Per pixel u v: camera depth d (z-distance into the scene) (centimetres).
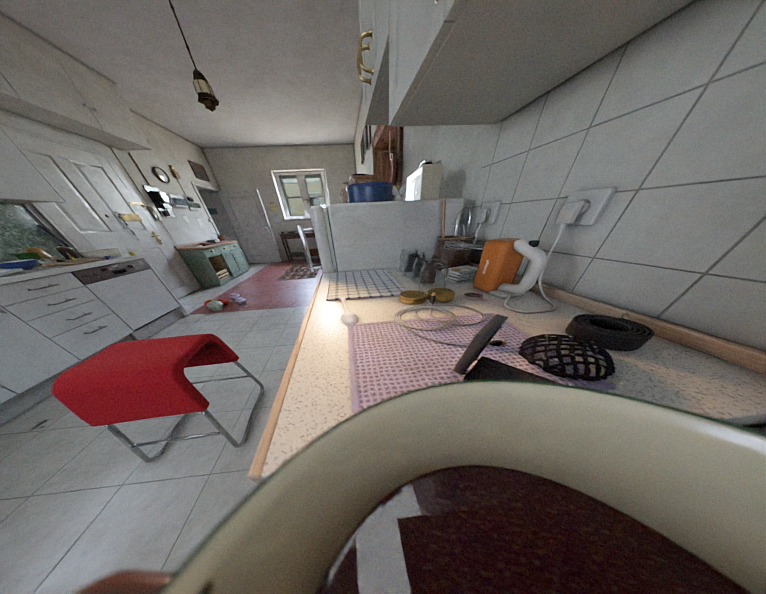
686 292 31.4
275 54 188.3
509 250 47.2
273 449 19.6
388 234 79.1
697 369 26.5
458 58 34.8
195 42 172.1
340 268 85.9
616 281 39.3
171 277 284.3
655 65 31.2
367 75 79.8
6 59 141.3
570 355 26.4
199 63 194.2
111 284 163.0
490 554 12.4
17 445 98.0
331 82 230.0
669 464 11.9
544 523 13.6
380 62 58.7
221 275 351.4
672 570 11.6
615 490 13.8
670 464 11.8
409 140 130.1
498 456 16.3
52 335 127.3
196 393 71.4
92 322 147.7
